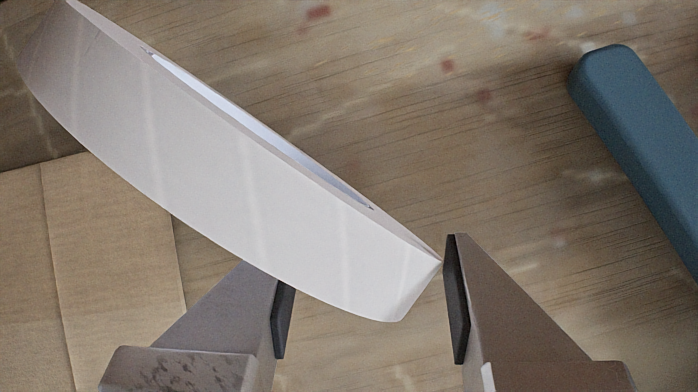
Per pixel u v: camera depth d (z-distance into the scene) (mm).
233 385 90
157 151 88
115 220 219
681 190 171
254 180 90
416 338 208
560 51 206
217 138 89
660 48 201
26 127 230
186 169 89
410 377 208
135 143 88
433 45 211
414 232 210
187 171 89
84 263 220
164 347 100
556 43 206
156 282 216
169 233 216
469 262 125
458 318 115
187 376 91
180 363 93
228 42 221
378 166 212
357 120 214
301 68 217
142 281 216
